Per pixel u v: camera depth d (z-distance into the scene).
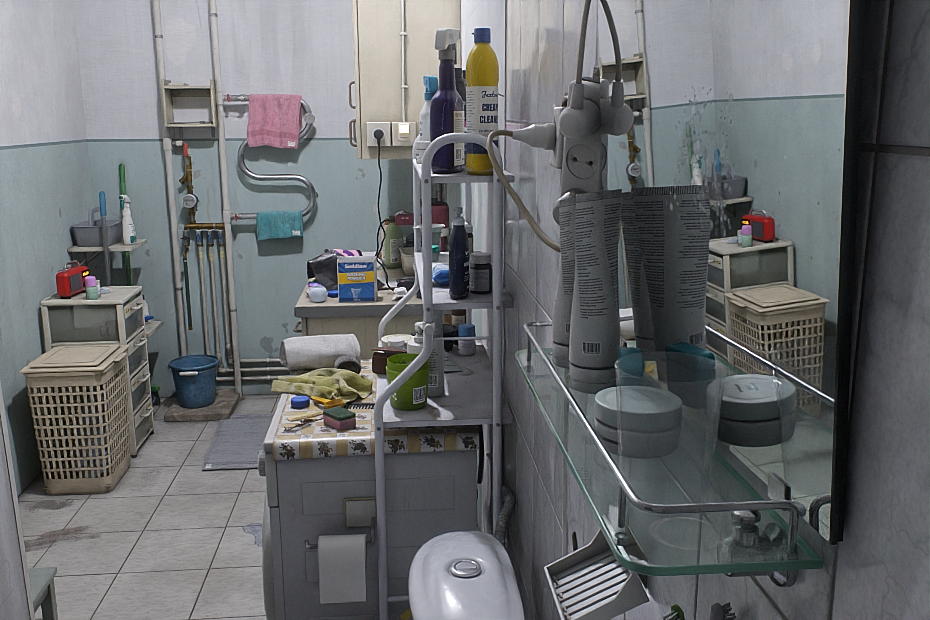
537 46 1.426
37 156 3.772
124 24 4.286
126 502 3.439
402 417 1.790
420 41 3.015
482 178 1.675
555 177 1.295
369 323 2.963
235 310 4.554
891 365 0.428
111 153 4.413
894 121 0.420
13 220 3.519
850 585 0.472
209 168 4.470
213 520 3.283
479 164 1.675
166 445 4.028
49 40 3.940
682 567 0.486
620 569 0.909
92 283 3.734
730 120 0.551
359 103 3.044
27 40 3.701
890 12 0.425
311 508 1.833
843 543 0.478
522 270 1.648
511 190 1.105
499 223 1.678
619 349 0.748
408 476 1.838
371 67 3.020
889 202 0.427
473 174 1.688
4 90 3.469
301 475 1.817
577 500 1.189
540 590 1.525
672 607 0.626
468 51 2.770
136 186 4.459
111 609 2.698
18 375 3.531
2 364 3.391
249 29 4.341
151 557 3.013
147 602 2.735
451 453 1.835
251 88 4.403
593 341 0.771
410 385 1.811
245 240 4.566
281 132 4.358
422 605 1.361
